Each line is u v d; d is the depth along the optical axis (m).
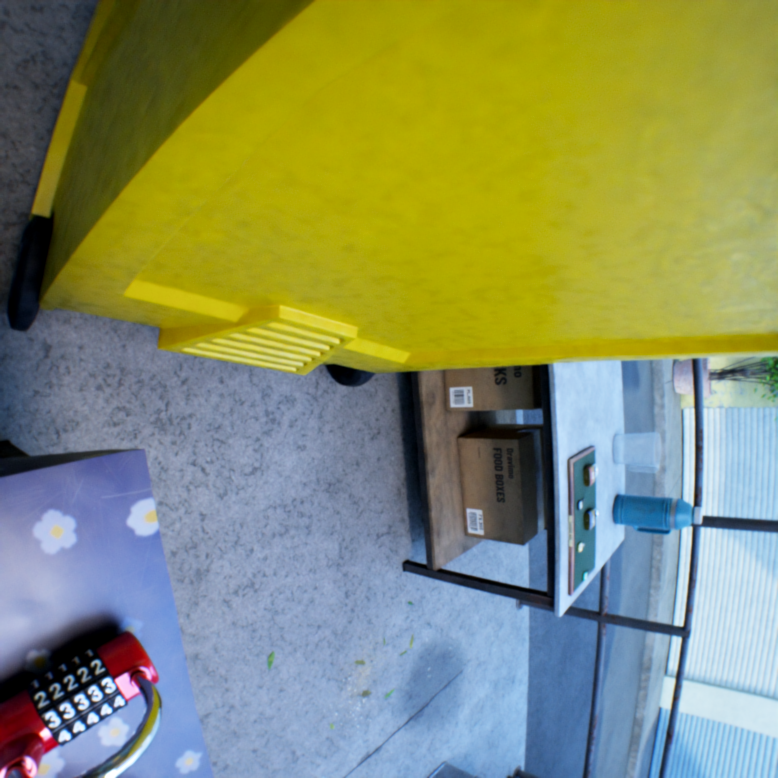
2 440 0.720
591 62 0.180
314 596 1.265
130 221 0.344
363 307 0.654
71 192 0.521
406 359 0.970
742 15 0.141
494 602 2.001
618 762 4.435
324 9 0.147
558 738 2.774
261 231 0.414
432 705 1.674
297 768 1.192
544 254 0.419
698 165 0.241
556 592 1.152
